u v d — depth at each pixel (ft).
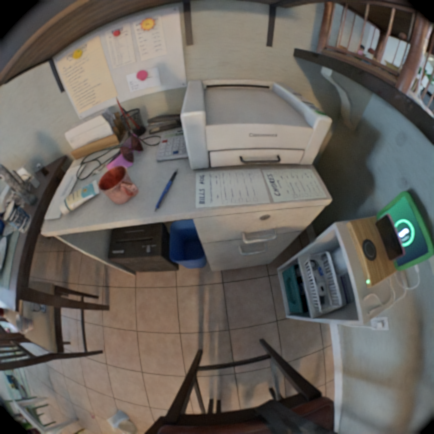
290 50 1.101
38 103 0.813
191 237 3.501
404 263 0.922
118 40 0.725
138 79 1.261
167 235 2.813
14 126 0.750
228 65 1.328
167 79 1.367
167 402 1.818
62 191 1.262
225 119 1.012
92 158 1.556
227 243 1.781
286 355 2.402
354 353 1.690
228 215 1.244
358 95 1.190
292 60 1.224
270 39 0.990
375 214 1.663
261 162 1.198
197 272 3.311
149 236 2.445
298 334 2.608
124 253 2.294
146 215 1.125
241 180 1.275
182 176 1.307
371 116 1.299
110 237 2.485
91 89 1.122
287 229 1.654
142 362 2.277
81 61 0.728
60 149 1.666
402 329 0.902
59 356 1.084
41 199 1.308
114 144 1.627
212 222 1.312
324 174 2.796
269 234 1.708
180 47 1.034
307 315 2.179
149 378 2.097
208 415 0.637
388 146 1.200
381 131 1.231
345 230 1.386
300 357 2.347
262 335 2.657
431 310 0.547
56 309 1.542
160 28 0.763
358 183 1.934
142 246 2.361
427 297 0.666
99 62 0.865
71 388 1.360
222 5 0.612
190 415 0.632
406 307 0.957
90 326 2.507
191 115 0.875
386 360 0.938
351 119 1.552
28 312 1.206
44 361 0.728
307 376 2.082
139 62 1.073
